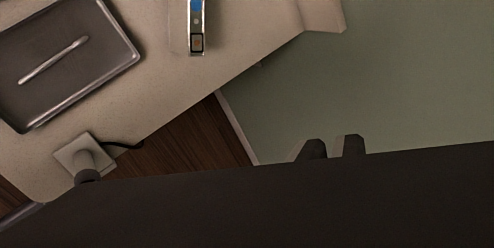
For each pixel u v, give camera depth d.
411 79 0.525
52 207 0.055
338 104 0.754
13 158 0.447
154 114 0.537
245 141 1.692
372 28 0.526
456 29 0.410
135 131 0.529
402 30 0.480
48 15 0.412
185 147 1.602
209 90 0.576
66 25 0.426
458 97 0.471
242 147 1.793
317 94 0.805
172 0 0.469
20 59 0.411
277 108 1.076
